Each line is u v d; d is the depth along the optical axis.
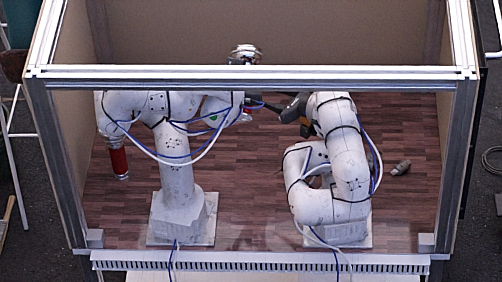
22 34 3.437
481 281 3.623
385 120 2.973
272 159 2.892
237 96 2.449
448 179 2.450
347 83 2.253
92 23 2.902
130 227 2.754
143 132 2.978
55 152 2.458
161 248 2.704
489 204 3.846
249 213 2.769
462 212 3.612
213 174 2.864
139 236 2.733
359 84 2.252
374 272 2.677
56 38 2.388
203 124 2.990
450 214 2.542
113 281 3.684
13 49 3.411
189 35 2.971
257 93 2.573
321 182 2.830
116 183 2.856
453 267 3.667
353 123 2.381
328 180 2.578
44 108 2.341
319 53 2.998
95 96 2.470
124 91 2.363
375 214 2.750
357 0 2.851
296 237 2.711
